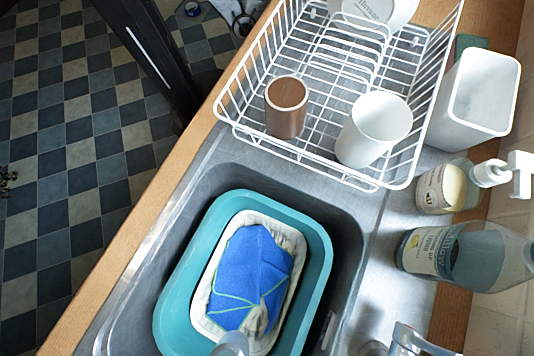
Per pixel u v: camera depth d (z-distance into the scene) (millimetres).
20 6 2024
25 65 1784
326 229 547
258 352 436
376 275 363
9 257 1296
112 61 1756
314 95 492
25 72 1759
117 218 1342
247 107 490
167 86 935
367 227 396
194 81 1205
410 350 272
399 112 324
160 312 396
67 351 350
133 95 1637
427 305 346
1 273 1268
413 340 268
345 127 339
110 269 387
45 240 1318
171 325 412
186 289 459
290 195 474
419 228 344
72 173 1453
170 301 416
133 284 383
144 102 1612
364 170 430
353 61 518
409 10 401
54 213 1370
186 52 1751
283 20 559
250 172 460
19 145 1541
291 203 527
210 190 497
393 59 514
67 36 1870
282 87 358
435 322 341
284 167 440
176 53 967
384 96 322
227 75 514
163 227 405
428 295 350
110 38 1839
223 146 461
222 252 516
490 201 391
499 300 307
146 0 743
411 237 342
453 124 355
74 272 1252
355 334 338
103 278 383
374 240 381
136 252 392
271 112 360
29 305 1207
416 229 349
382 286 357
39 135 1561
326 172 433
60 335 358
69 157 1493
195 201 454
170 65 863
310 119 473
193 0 1942
